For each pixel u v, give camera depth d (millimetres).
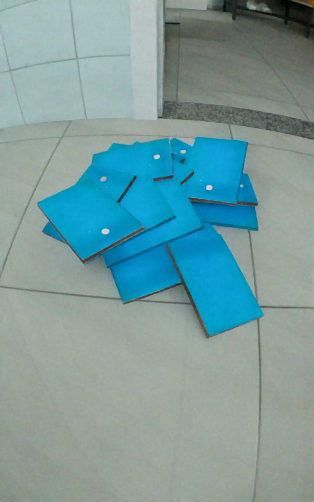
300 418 354
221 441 346
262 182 613
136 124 736
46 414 364
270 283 479
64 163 650
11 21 461
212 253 482
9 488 290
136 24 500
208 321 412
